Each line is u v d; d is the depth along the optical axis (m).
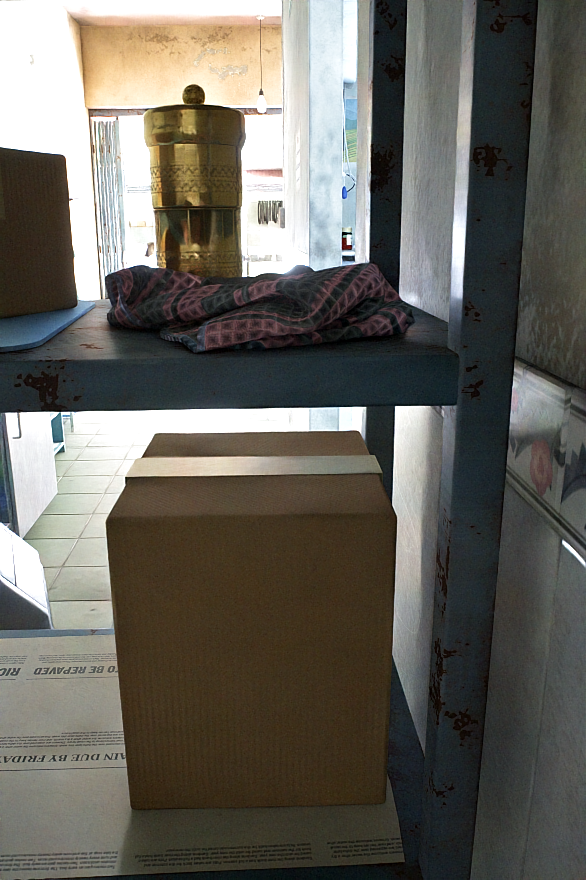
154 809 0.552
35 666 0.737
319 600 0.506
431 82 0.636
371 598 0.507
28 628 1.355
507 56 0.344
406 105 0.744
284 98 3.862
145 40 6.648
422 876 0.492
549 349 0.390
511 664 0.459
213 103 6.823
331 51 2.079
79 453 4.638
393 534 0.494
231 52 6.710
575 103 0.349
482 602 0.422
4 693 0.693
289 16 3.094
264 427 5.225
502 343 0.381
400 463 0.818
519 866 0.445
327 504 0.509
